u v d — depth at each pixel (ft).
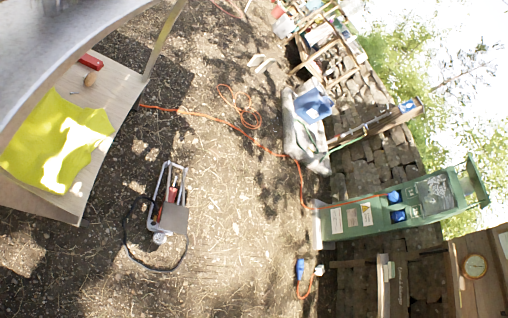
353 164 5.383
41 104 0.869
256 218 3.142
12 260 0.697
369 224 3.295
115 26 0.327
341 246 4.635
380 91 5.340
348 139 5.313
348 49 5.361
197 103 3.168
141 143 2.230
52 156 0.877
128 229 1.741
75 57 0.240
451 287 1.428
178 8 1.134
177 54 3.237
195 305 1.856
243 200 3.097
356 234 3.436
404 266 2.713
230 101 3.818
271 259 3.011
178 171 2.466
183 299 1.815
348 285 3.899
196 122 3.007
